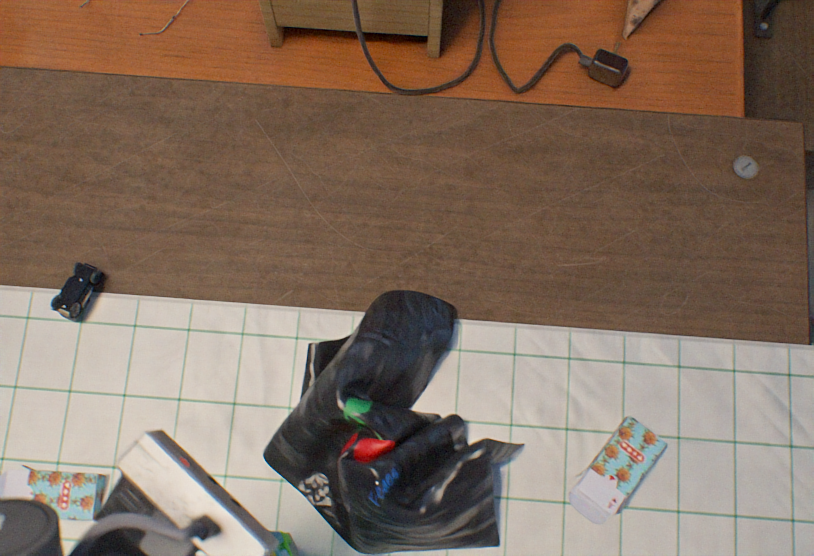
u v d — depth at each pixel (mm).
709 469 870
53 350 898
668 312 907
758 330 903
